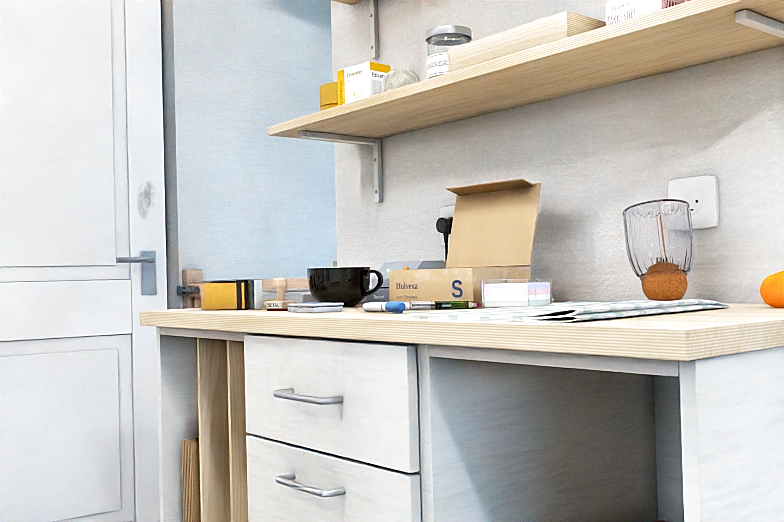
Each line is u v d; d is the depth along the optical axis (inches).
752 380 33.45
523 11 63.90
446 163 70.63
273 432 52.10
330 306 53.94
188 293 107.97
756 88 49.92
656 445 54.47
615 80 56.34
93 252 101.51
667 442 53.85
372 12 77.27
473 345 38.03
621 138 57.24
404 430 42.40
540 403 47.41
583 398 49.89
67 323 99.44
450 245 62.76
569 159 60.67
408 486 42.20
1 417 95.18
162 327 66.27
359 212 79.98
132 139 104.50
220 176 114.44
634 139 56.45
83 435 100.22
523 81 55.91
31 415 96.99
